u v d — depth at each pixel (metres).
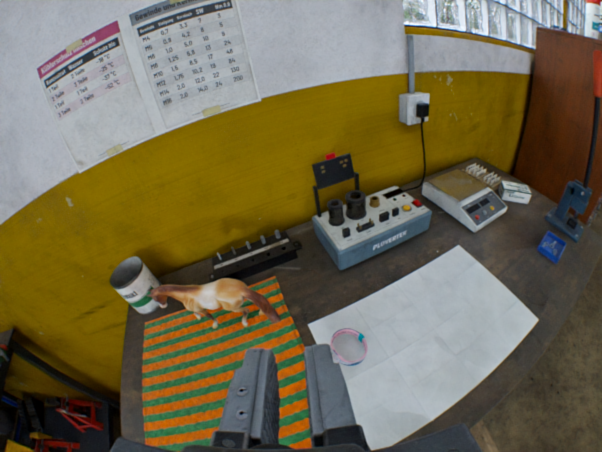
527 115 0.882
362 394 0.325
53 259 0.464
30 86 0.252
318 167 0.532
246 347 0.422
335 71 0.504
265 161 0.573
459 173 0.673
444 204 0.619
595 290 0.876
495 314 0.368
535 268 0.411
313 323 0.448
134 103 0.388
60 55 0.258
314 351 0.088
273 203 0.648
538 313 0.332
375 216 0.564
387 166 0.721
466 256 0.494
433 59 0.559
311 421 0.057
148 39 0.330
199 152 0.501
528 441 0.499
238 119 0.494
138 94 0.382
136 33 0.313
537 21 0.727
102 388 0.867
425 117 0.612
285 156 0.585
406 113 0.597
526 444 0.494
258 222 0.664
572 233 0.426
